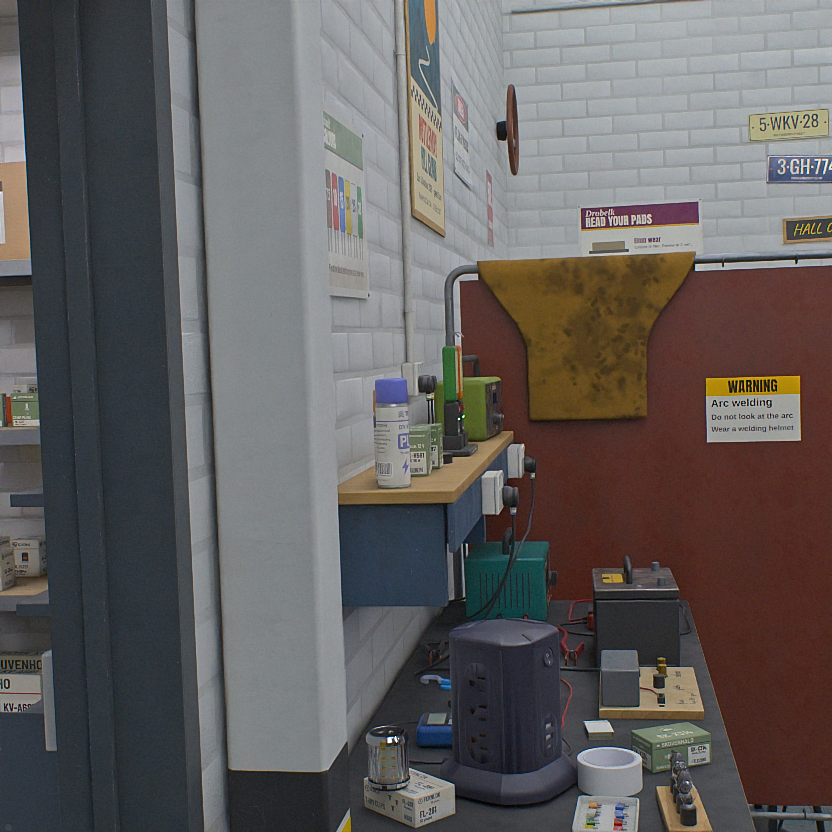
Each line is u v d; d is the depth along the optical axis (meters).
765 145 5.831
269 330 1.453
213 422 1.474
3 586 3.307
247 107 1.439
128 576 1.372
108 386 1.361
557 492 3.352
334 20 2.244
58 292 1.363
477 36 4.802
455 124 3.996
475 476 2.364
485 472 2.552
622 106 5.922
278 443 1.460
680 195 5.907
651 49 5.884
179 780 1.379
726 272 3.241
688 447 3.280
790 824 4.000
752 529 3.275
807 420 3.234
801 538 3.254
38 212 1.360
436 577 2.071
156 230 1.340
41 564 3.507
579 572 3.357
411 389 2.869
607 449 3.315
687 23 5.851
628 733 2.185
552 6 5.917
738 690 3.312
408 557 2.076
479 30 4.904
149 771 1.384
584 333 3.278
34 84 1.351
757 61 5.810
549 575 3.205
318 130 1.516
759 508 3.266
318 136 1.516
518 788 1.852
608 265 3.259
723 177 5.870
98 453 1.359
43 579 3.451
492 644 1.864
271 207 1.443
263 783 1.491
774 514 3.257
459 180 4.104
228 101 1.442
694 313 3.258
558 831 1.762
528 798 1.849
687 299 3.258
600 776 1.885
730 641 3.307
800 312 3.217
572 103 5.958
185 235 1.423
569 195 5.990
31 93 1.353
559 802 1.872
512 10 5.950
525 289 3.296
